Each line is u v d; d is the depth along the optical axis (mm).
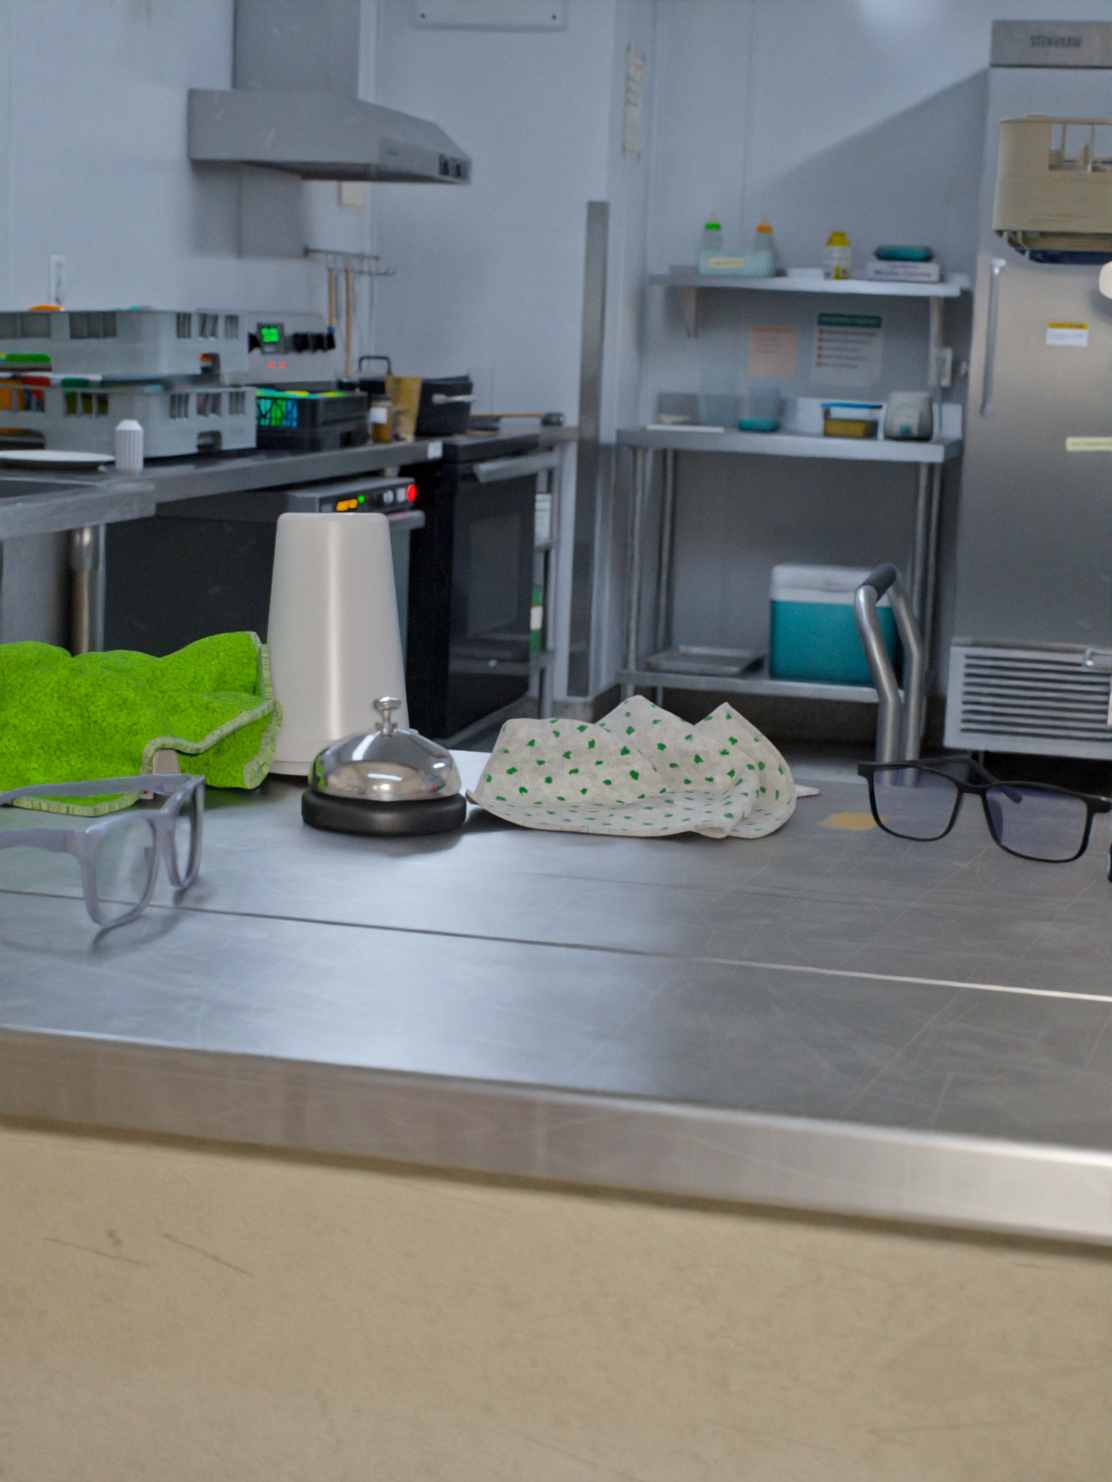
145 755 1291
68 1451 1146
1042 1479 1041
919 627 6664
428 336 6799
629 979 998
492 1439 1096
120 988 954
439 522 5502
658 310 7245
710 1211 1056
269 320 5871
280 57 5700
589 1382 1081
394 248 6784
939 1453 1049
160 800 1322
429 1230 1088
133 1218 1120
